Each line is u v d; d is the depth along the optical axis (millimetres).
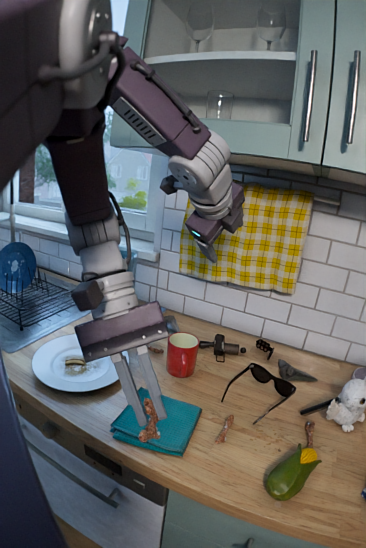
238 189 486
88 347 346
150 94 296
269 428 600
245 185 818
